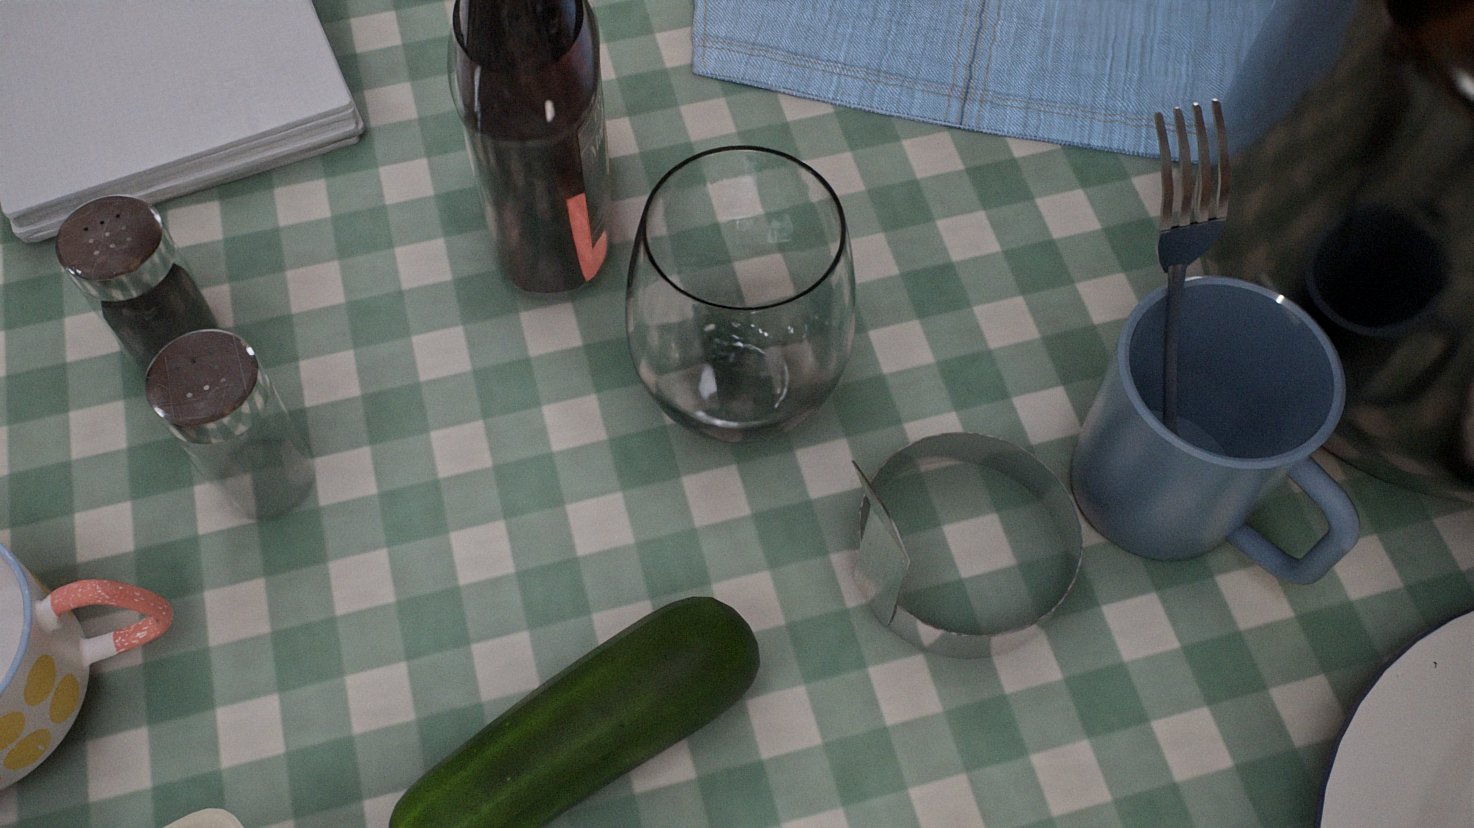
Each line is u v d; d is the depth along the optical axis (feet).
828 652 1.783
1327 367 1.641
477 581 1.828
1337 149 1.540
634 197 2.136
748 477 1.904
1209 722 1.742
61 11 2.199
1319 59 1.550
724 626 1.610
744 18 2.301
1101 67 2.256
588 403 1.959
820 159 2.174
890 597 1.713
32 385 1.968
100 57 2.153
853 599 1.819
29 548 1.847
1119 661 1.780
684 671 1.590
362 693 1.754
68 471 1.903
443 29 2.303
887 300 2.047
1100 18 2.308
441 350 2.000
